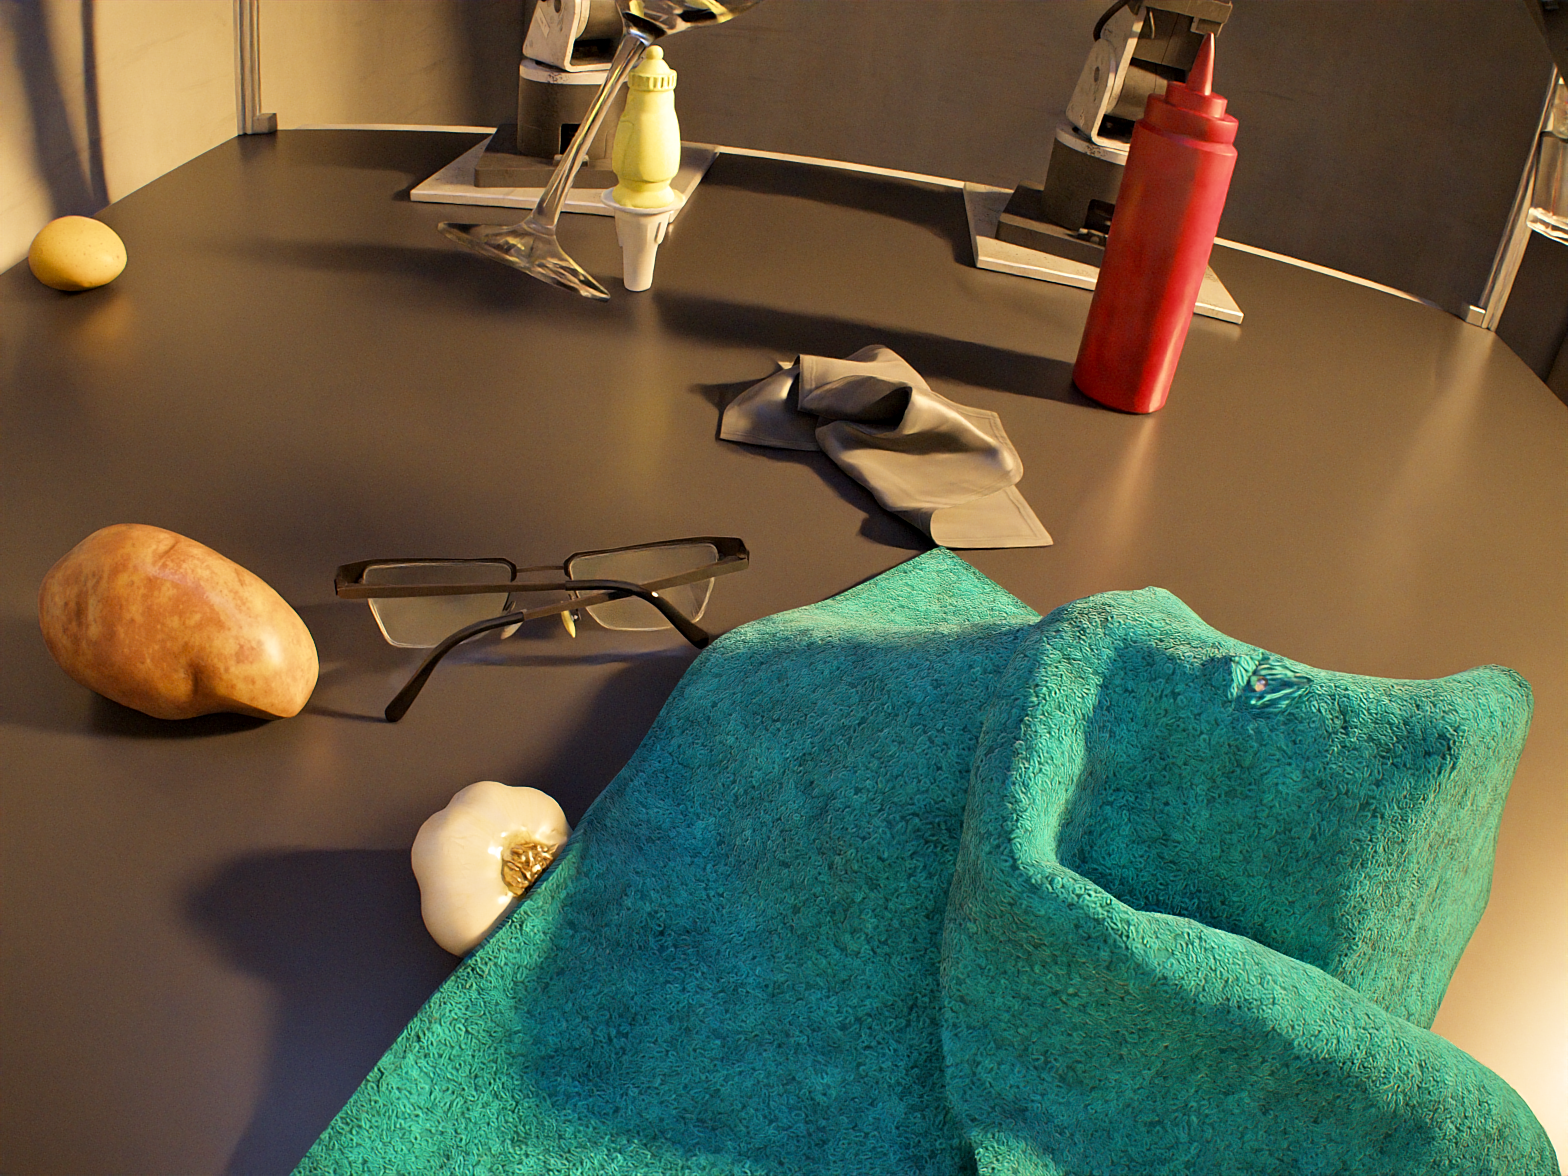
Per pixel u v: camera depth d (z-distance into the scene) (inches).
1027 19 82.41
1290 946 8.85
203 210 26.29
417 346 20.14
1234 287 29.97
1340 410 23.71
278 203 26.86
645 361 20.53
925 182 33.63
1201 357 24.74
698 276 24.38
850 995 9.69
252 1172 7.49
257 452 16.54
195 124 42.87
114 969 8.75
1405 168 84.64
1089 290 27.27
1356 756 8.64
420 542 15.14
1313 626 16.24
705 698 12.33
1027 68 85.24
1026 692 9.32
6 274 22.27
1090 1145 8.31
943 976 8.86
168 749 11.25
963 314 24.47
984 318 24.46
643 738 12.68
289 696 11.41
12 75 28.56
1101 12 81.02
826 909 9.99
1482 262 88.70
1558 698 15.47
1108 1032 8.36
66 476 15.33
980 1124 8.15
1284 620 16.27
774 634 12.89
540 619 14.15
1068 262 27.82
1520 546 19.76
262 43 46.52
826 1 83.41
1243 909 8.92
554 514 16.10
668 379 20.02
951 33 84.10
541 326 21.35
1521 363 30.87
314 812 10.98
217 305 21.10
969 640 10.96
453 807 9.62
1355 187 86.90
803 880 10.21
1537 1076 9.38
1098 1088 8.47
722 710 12.09
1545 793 13.46
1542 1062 9.54
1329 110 82.80
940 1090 9.08
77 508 14.68
